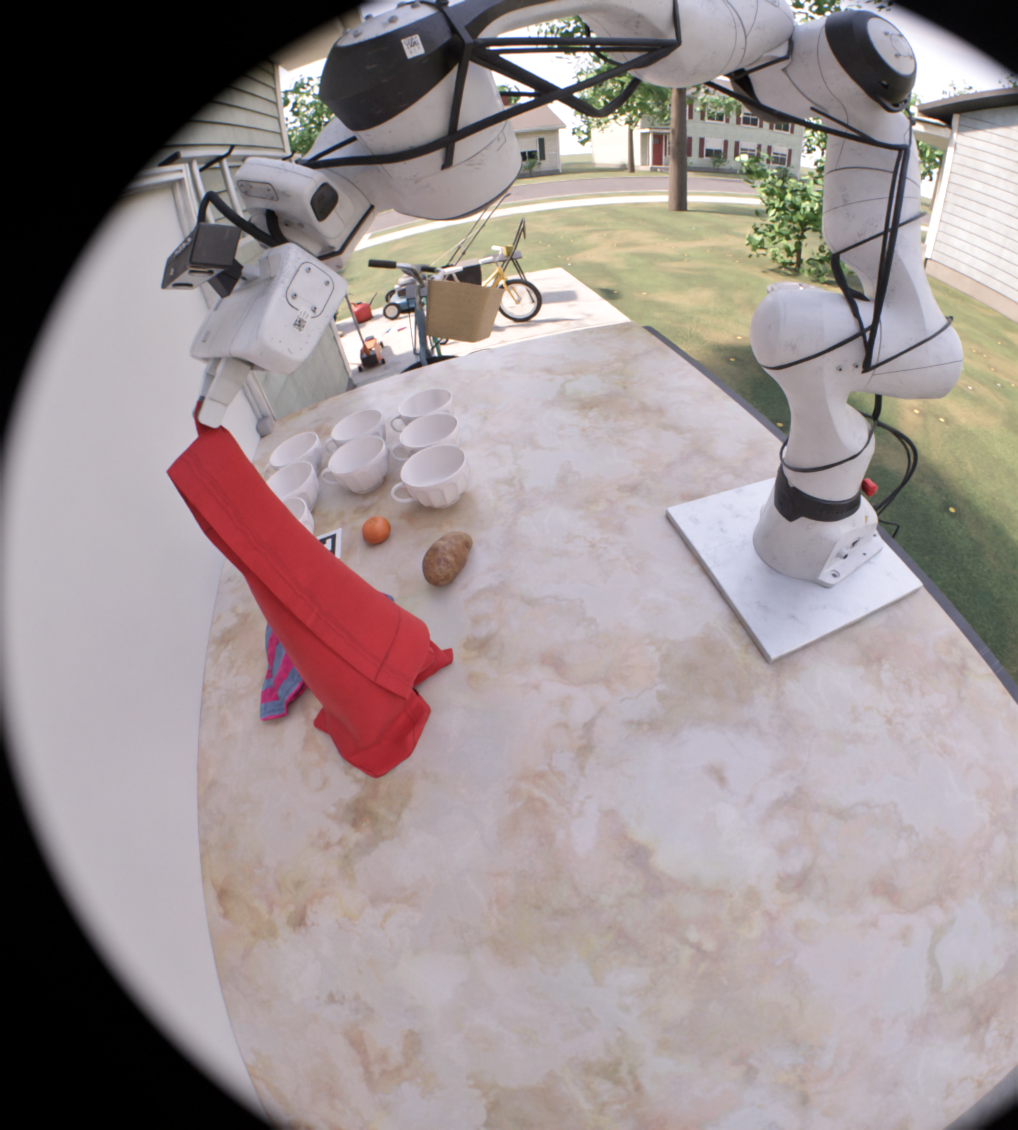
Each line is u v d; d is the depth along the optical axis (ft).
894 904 1.329
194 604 1.966
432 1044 1.040
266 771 1.620
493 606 2.178
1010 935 1.157
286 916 1.256
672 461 2.849
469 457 2.916
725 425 3.115
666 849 1.519
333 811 1.549
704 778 1.680
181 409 2.054
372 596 1.448
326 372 7.522
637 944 1.312
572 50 0.521
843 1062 0.980
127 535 1.455
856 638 2.050
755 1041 1.074
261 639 2.044
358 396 3.602
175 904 1.031
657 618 2.132
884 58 0.628
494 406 3.317
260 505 0.945
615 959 1.279
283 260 0.596
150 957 0.737
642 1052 1.069
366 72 0.390
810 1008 1.130
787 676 1.940
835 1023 1.082
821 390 1.492
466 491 2.701
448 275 12.566
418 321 5.303
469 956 1.262
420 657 1.685
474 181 0.756
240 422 2.945
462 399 3.414
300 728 1.760
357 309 12.516
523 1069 1.015
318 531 2.529
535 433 3.064
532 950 1.291
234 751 1.658
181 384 2.052
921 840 1.467
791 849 1.498
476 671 1.964
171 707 1.537
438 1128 0.818
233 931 1.163
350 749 1.631
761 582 2.194
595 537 2.447
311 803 1.559
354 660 1.375
